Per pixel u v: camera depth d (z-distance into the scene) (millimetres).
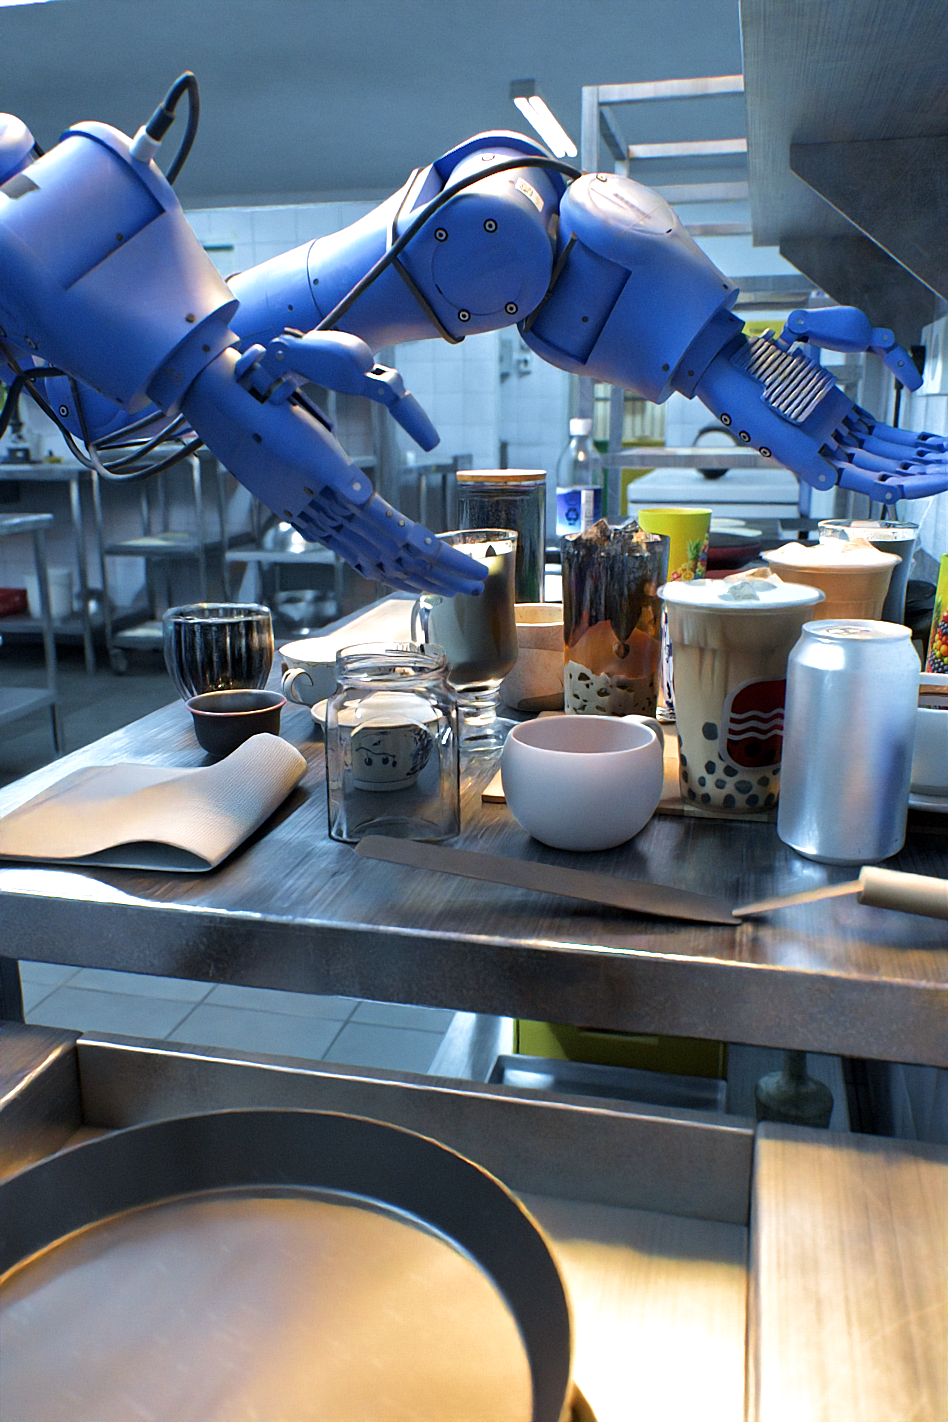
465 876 553
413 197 677
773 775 666
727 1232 487
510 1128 508
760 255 6796
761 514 3844
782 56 797
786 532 3839
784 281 1838
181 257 557
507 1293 386
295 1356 363
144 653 5447
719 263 6860
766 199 1338
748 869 600
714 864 607
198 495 4644
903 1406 348
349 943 542
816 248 1638
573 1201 507
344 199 7295
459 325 691
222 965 562
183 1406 345
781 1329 377
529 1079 1531
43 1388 352
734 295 681
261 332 735
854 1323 379
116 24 4176
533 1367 357
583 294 675
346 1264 403
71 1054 553
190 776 674
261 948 554
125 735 862
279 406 561
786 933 526
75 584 5563
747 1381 414
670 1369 417
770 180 1227
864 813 586
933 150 1038
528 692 904
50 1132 539
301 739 847
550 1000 524
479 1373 356
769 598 639
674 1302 449
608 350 689
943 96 903
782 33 749
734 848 629
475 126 5708
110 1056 552
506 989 528
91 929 576
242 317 738
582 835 607
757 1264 408
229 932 556
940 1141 1261
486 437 7446
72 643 5647
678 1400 404
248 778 681
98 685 4808
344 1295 388
